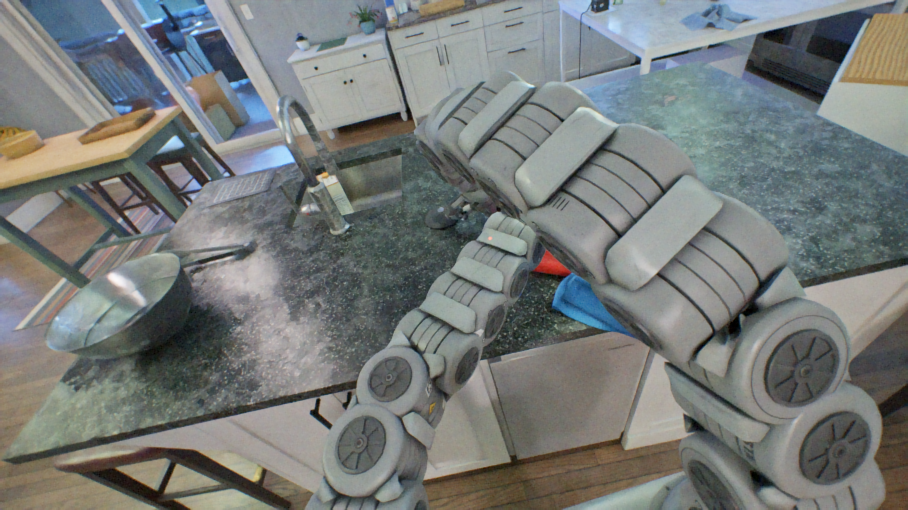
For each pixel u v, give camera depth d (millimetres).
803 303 237
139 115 2460
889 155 842
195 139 2852
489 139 332
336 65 3373
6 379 2205
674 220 236
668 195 237
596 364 852
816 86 2694
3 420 1978
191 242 1167
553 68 3468
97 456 974
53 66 3455
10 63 3359
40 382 2131
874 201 756
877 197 762
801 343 236
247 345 807
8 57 3327
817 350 240
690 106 1172
